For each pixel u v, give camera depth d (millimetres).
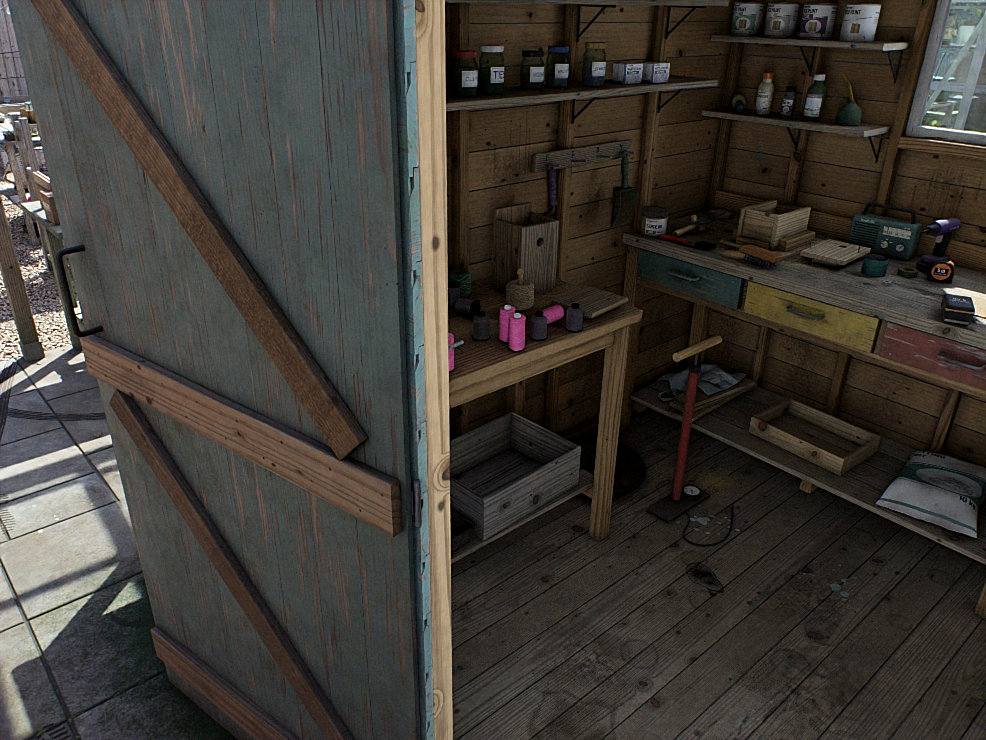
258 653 1642
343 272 1040
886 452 2847
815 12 2616
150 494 1697
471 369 1898
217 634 1742
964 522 2401
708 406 3107
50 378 3678
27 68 1370
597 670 2122
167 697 2021
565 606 2344
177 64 1102
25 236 5800
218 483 1480
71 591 2374
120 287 1444
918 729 1965
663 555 2566
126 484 1760
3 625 2245
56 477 2929
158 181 1204
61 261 1449
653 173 3002
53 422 3303
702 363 3559
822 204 2985
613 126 2755
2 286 4795
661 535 2663
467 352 1989
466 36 2156
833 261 2551
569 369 3075
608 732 1943
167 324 1384
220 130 1095
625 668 2130
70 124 1346
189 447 1502
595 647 2197
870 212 2856
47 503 2779
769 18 2743
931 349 2199
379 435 1118
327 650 1447
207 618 1745
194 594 1743
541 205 2649
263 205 1095
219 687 1794
